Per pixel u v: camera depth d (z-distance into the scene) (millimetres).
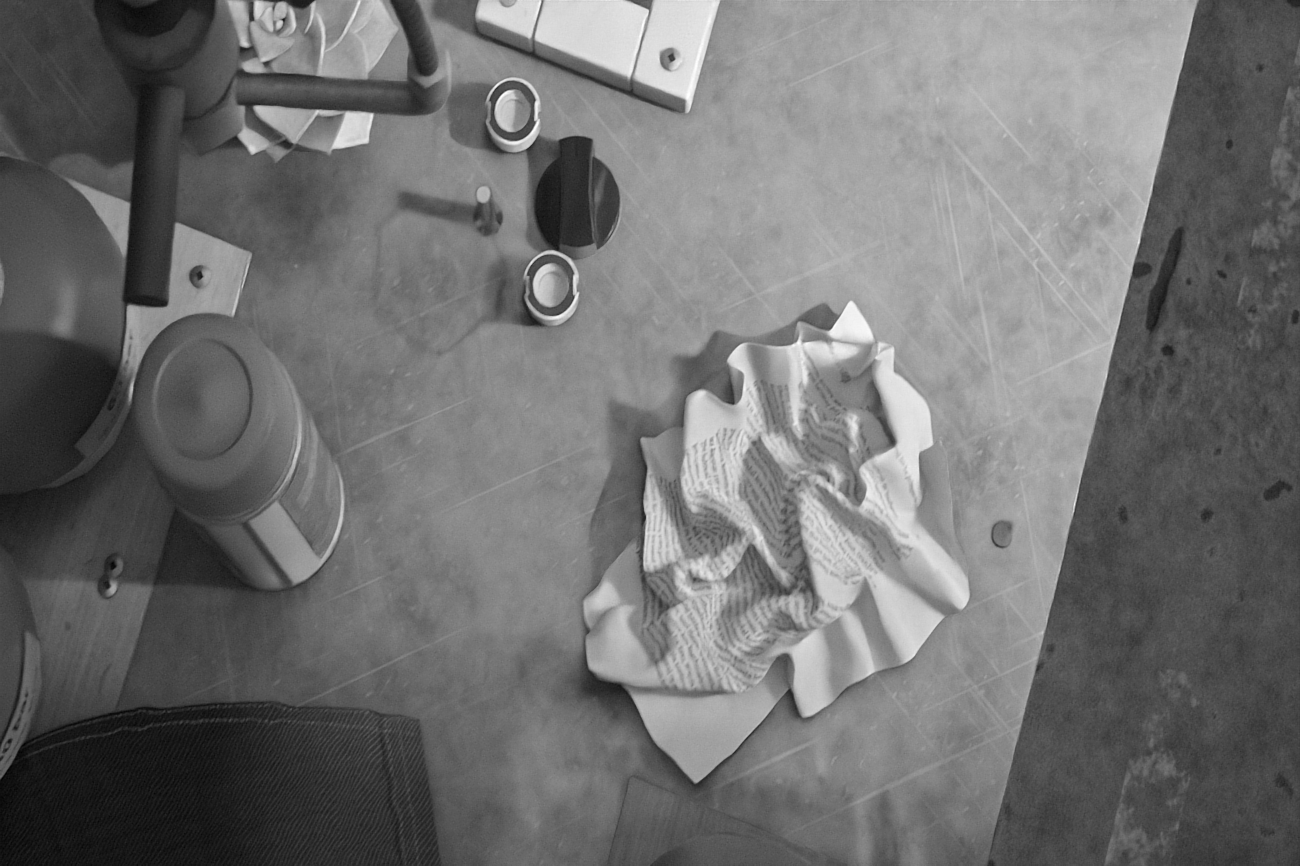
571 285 1244
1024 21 1281
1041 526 1243
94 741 1219
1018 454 1248
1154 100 1274
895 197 1268
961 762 1226
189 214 1271
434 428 1253
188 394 1053
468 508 1247
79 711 1230
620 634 1209
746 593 1232
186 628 1240
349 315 1262
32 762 1212
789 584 1216
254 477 1061
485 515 1246
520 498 1248
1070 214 1266
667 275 1264
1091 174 1269
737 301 1261
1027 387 1253
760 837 1125
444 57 1037
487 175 1272
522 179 1272
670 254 1265
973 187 1269
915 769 1225
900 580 1231
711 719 1228
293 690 1235
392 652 1237
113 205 1268
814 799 1224
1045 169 1270
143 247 993
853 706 1230
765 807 1224
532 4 1264
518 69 1280
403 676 1235
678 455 1239
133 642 1235
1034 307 1259
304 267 1266
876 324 1259
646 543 1219
